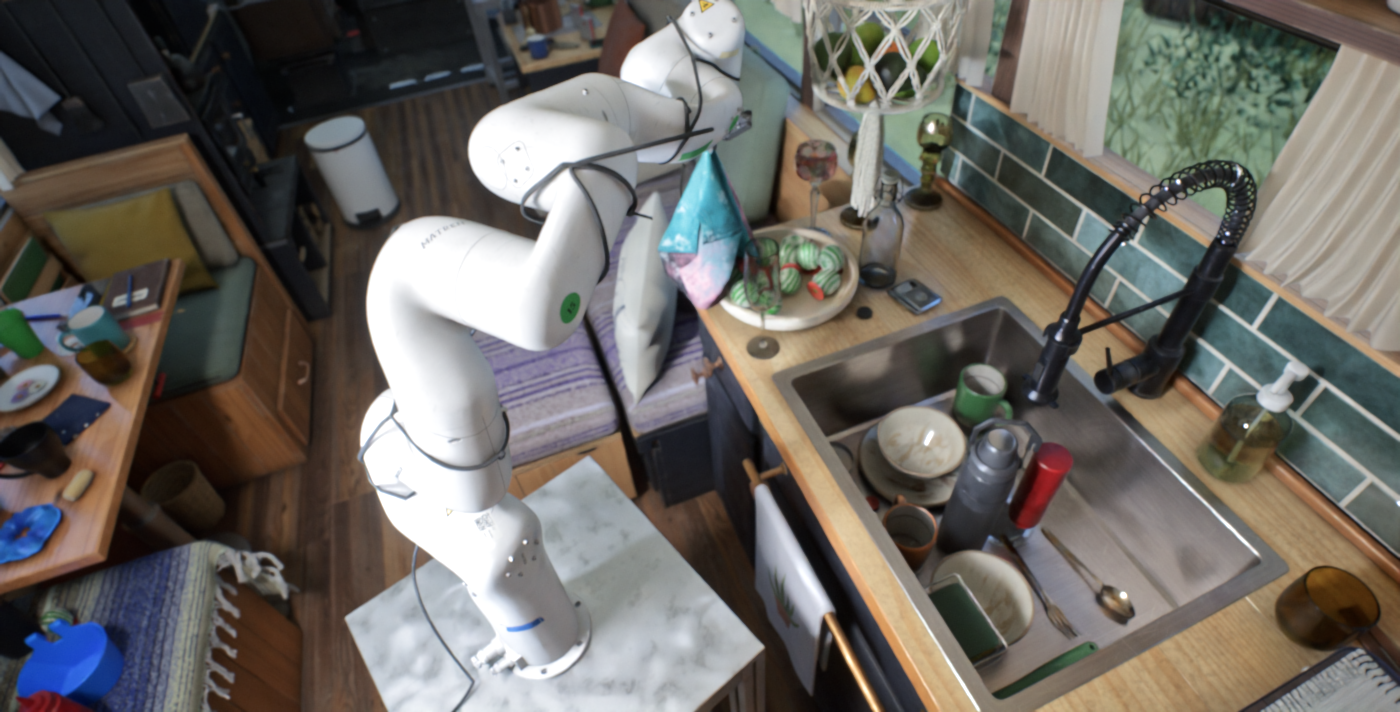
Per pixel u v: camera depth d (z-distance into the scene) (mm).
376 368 2506
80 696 1162
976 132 1351
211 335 1977
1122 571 1061
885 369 1212
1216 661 774
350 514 2064
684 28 756
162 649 1281
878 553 903
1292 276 829
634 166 568
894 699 990
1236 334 950
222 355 1917
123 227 1948
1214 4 817
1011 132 1257
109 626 1310
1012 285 1258
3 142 1917
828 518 945
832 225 1422
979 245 1347
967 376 1281
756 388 1121
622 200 562
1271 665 765
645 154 696
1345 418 838
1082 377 1090
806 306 1235
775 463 1198
